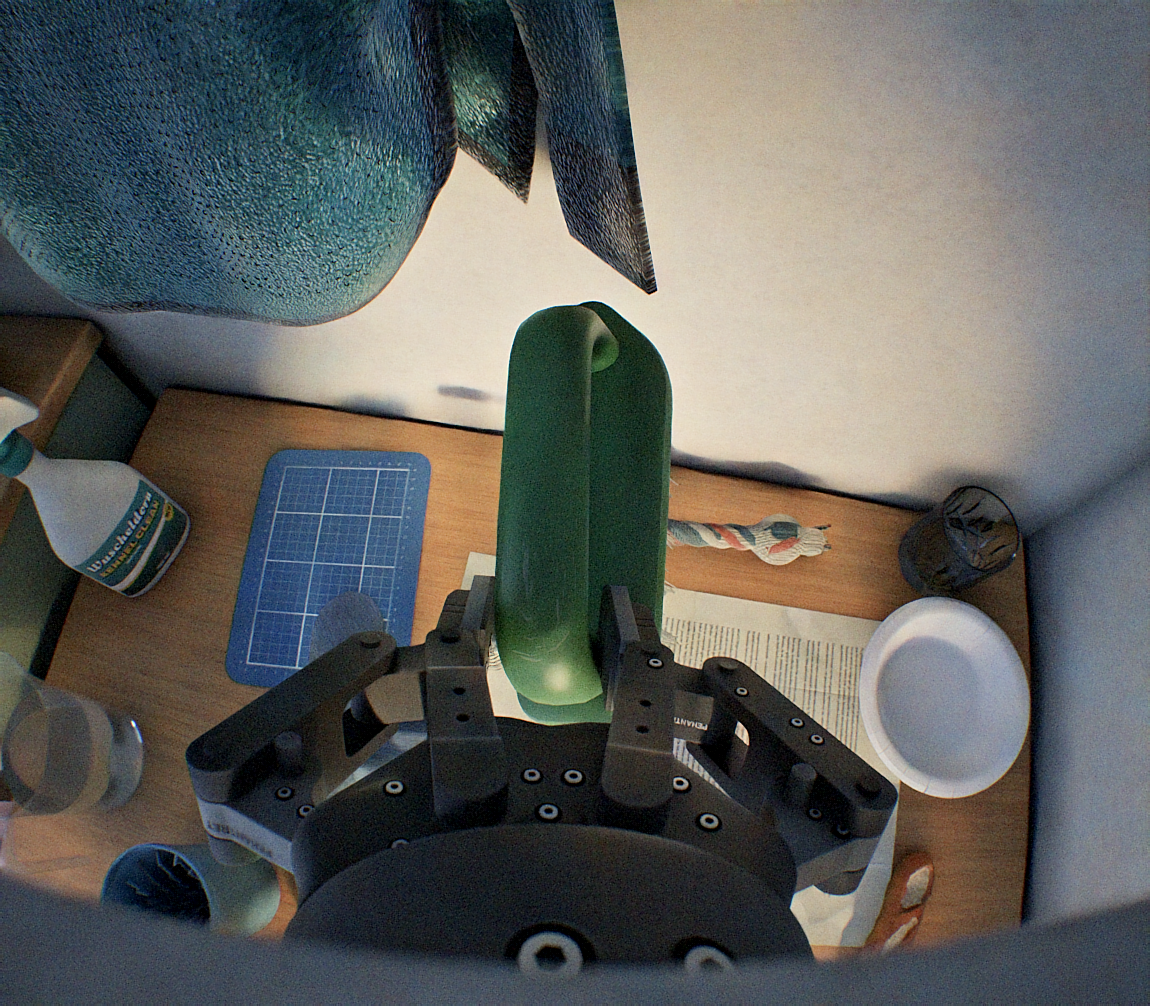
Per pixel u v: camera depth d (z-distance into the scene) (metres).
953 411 0.480
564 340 0.194
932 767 0.515
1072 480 0.526
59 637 0.581
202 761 0.099
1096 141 0.247
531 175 0.333
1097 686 0.486
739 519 0.618
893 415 0.503
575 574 0.175
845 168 0.309
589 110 0.212
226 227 0.253
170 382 0.661
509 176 0.334
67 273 0.298
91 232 0.283
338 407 0.657
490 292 0.459
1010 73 0.233
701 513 0.619
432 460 0.630
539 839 0.064
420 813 0.098
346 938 0.056
